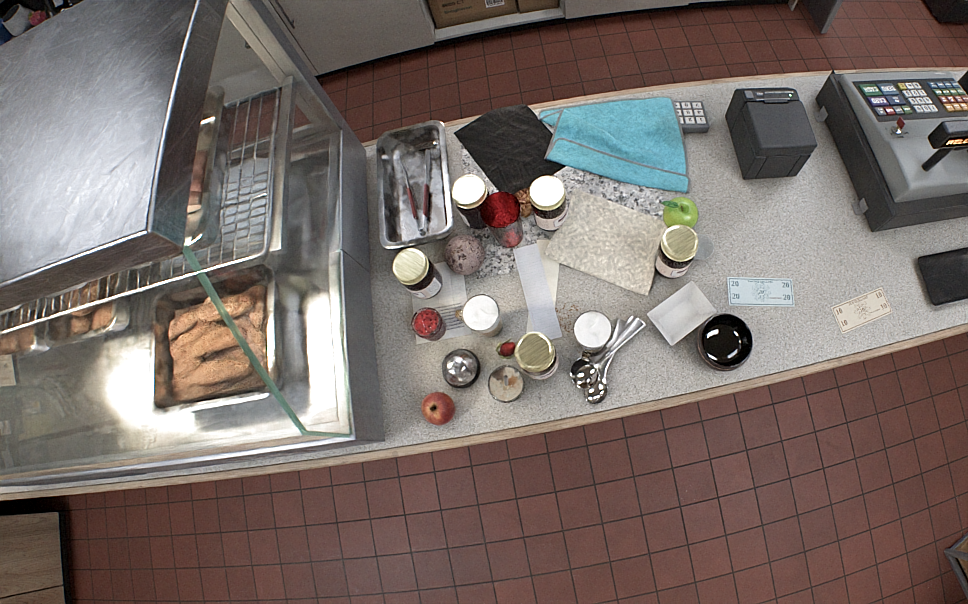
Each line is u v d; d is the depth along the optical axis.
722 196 1.133
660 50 2.349
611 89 2.285
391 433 1.007
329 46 2.098
